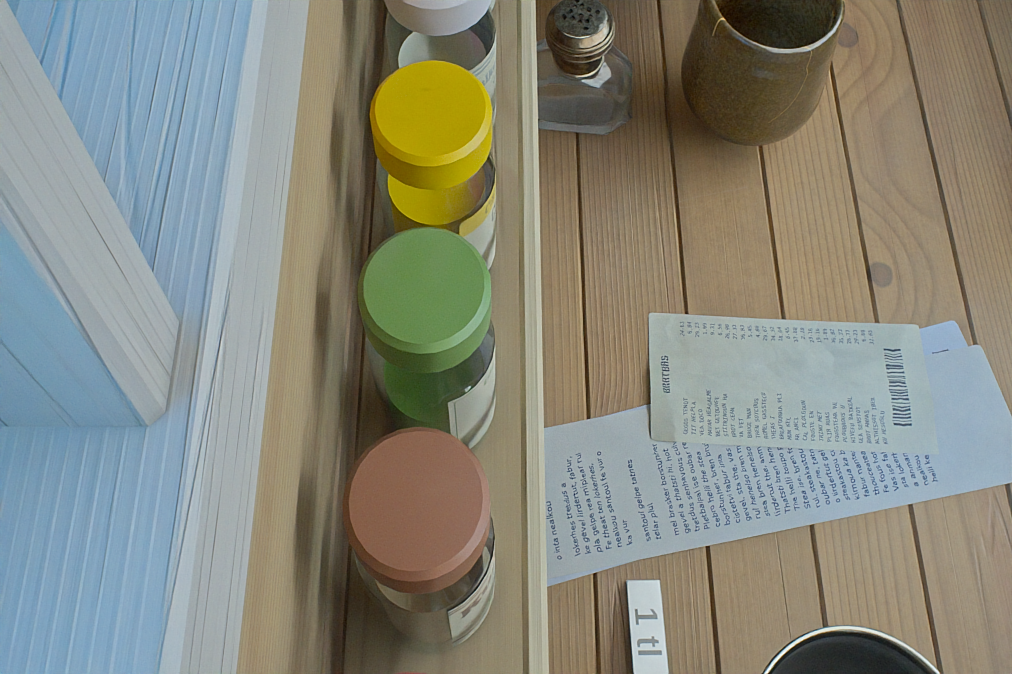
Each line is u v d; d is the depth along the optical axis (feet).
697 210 1.858
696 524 1.598
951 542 1.597
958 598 1.559
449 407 1.071
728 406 1.681
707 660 1.512
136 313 0.550
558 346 1.733
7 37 0.405
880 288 1.794
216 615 0.613
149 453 0.586
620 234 1.833
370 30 1.462
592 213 1.851
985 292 1.794
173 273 0.638
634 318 1.759
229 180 0.670
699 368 1.714
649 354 1.727
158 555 0.561
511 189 1.394
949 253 1.828
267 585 0.807
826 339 1.745
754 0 1.875
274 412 0.832
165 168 0.673
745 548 1.587
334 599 1.141
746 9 1.895
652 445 1.654
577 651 1.514
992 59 2.035
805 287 1.792
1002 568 1.580
